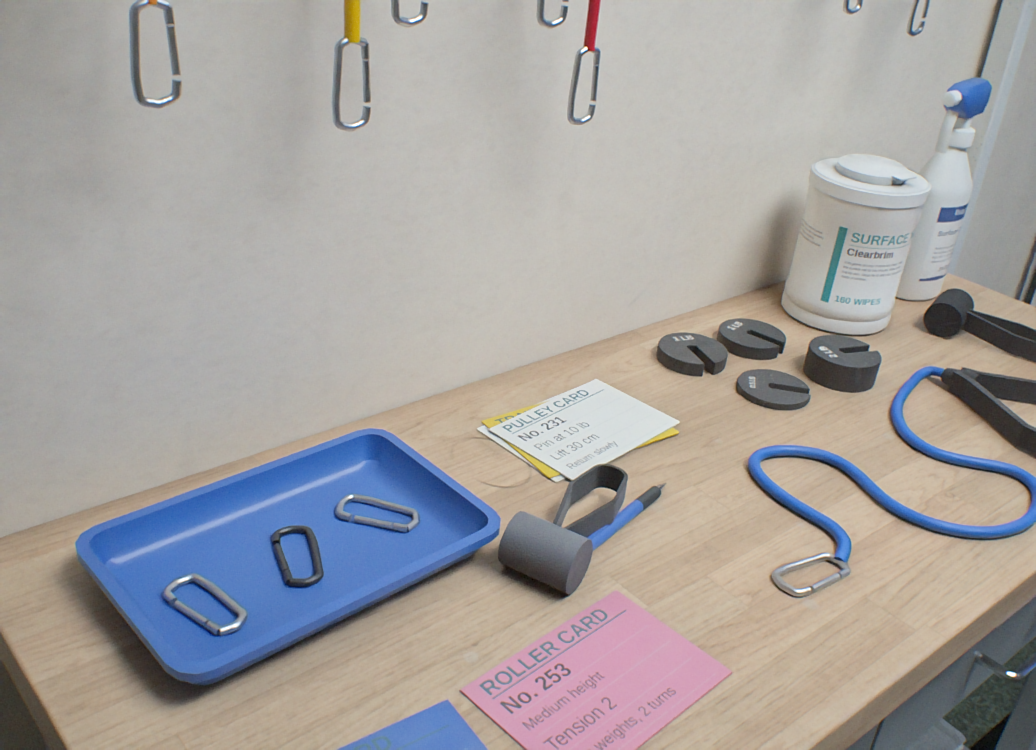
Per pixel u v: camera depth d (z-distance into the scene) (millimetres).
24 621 687
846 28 1178
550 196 984
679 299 1190
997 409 1016
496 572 769
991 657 958
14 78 640
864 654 728
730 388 1050
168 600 705
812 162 1247
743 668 706
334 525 796
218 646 677
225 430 853
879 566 816
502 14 859
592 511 792
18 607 698
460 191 908
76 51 657
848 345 1091
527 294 1020
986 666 913
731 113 1108
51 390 741
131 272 742
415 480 836
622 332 1146
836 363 1053
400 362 947
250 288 811
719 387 1050
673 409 1003
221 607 708
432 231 907
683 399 1022
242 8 715
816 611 763
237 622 689
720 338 1129
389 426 932
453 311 964
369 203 850
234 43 721
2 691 819
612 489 858
